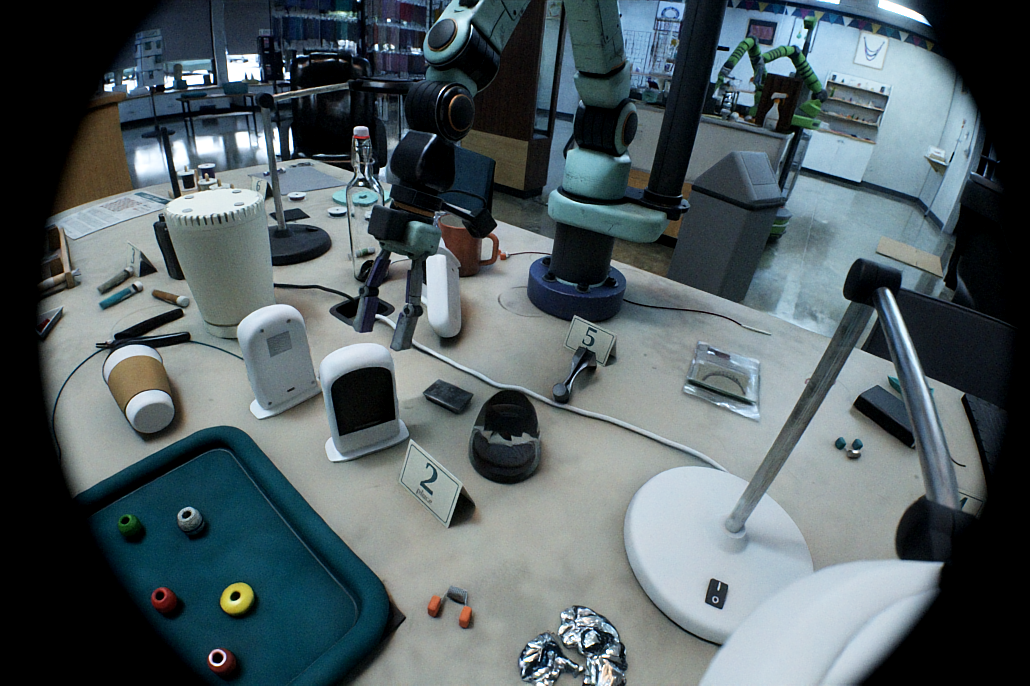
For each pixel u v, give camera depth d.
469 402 0.507
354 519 0.363
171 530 0.315
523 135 3.639
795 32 7.377
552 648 0.287
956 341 0.768
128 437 0.393
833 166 7.643
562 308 0.683
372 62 4.652
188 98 5.448
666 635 0.306
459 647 0.286
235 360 0.520
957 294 1.124
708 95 2.720
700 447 0.483
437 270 0.584
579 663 0.285
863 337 2.330
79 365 0.462
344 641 0.260
